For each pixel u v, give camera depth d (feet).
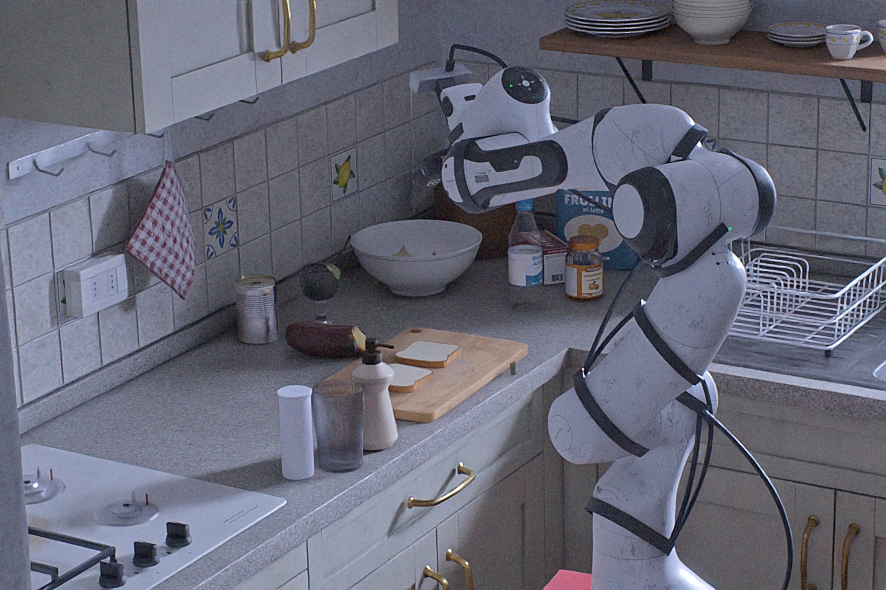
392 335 13.554
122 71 11.116
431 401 12.327
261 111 13.781
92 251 12.541
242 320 13.439
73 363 12.514
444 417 12.260
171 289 13.218
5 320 5.667
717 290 9.319
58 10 11.212
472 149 10.293
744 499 13.080
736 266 9.390
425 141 15.448
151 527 10.935
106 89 11.200
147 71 11.102
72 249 12.369
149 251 12.651
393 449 11.844
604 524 10.101
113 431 12.188
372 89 14.774
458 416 12.268
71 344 12.476
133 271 12.879
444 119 15.644
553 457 13.534
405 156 15.249
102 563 10.289
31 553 10.686
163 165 12.655
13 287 12.012
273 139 13.878
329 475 11.534
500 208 14.846
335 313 13.970
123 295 12.617
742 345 13.268
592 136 9.781
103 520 11.008
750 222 9.463
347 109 14.552
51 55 11.317
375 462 11.682
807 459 12.826
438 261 13.964
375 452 11.811
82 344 12.559
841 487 12.738
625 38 14.152
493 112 10.496
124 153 12.692
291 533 10.965
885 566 12.768
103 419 12.361
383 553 11.955
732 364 12.910
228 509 11.117
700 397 10.043
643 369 9.647
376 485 11.596
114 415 12.414
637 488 10.045
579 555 13.779
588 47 14.085
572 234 14.671
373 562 11.879
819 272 14.479
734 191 9.375
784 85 14.297
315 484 11.428
